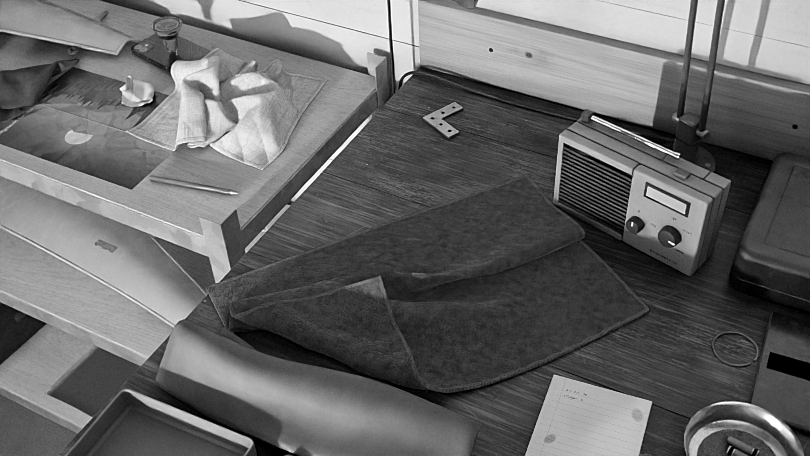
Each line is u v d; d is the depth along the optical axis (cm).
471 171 128.1
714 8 119.8
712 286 111.0
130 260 167.7
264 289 112.9
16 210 180.6
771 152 126.4
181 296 163.0
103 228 173.5
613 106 134.1
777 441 94.5
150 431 98.8
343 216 122.5
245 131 138.8
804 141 123.1
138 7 174.0
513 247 114.8
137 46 160.3
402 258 115.8
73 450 94.4
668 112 130.3
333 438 93.6
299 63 156.4
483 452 95.7
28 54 161.7
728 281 111.5
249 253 118.1
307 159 137.9
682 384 100.9
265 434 95.4
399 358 101.8
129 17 169.5
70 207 178.2
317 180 128.0
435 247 117.0
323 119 144.8
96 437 97.4
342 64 157.8
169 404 101.6
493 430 97.5
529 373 102.7
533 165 128.5
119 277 166.3
